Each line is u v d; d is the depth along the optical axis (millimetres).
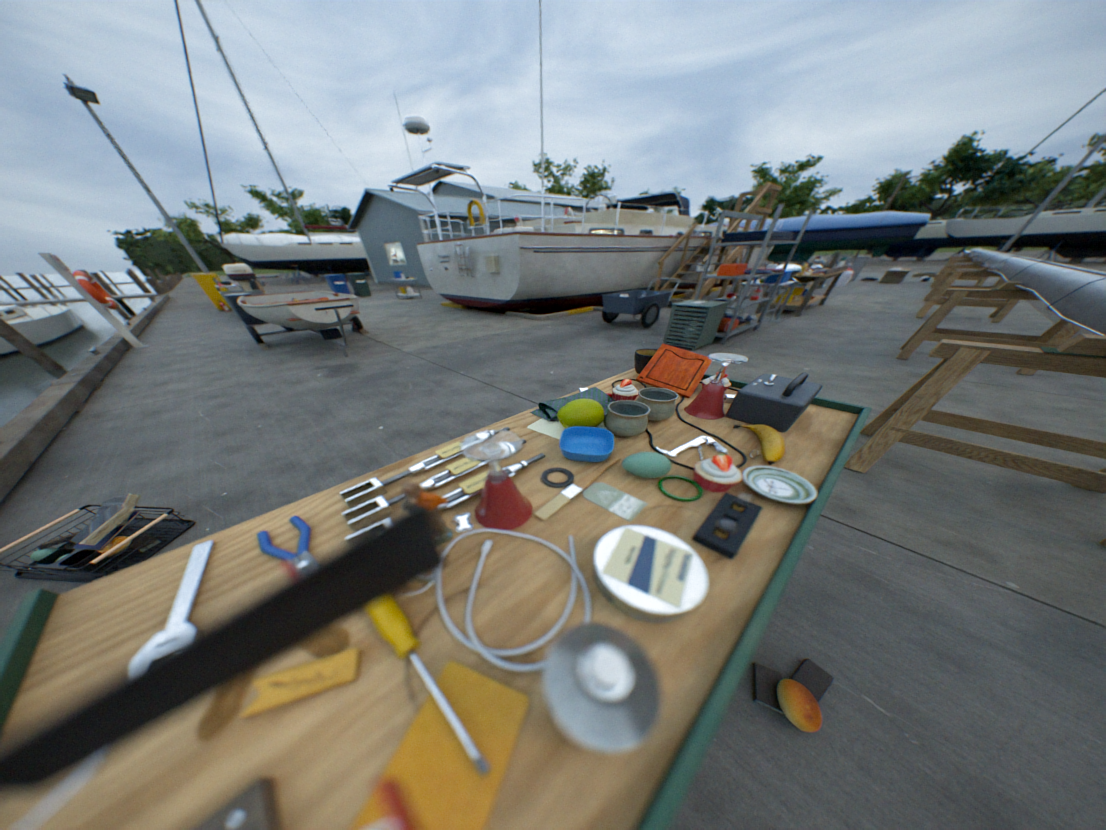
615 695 160
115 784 235
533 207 15949
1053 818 615
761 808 637
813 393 646
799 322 4785
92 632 334
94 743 88
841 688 806
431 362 3514
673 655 299
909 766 682
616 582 328
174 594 371
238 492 1580
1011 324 4261
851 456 1695
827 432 650
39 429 2021
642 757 239
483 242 5182
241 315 5899
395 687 283
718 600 345
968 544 1179
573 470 561
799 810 633
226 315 7407
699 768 689
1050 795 641
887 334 3984
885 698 786
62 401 2407
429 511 376
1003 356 1223
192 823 217
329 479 1652
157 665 90
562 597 353
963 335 3034
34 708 277
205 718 265
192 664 97
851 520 1299
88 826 217
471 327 5210
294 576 108
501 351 3815
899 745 711
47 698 284
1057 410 2081
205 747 251
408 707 270
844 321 4752
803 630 931
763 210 6204
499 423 729
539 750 244
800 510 459
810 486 479
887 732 731
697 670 288
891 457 1676
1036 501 1362
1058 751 695
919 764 684
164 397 2783
